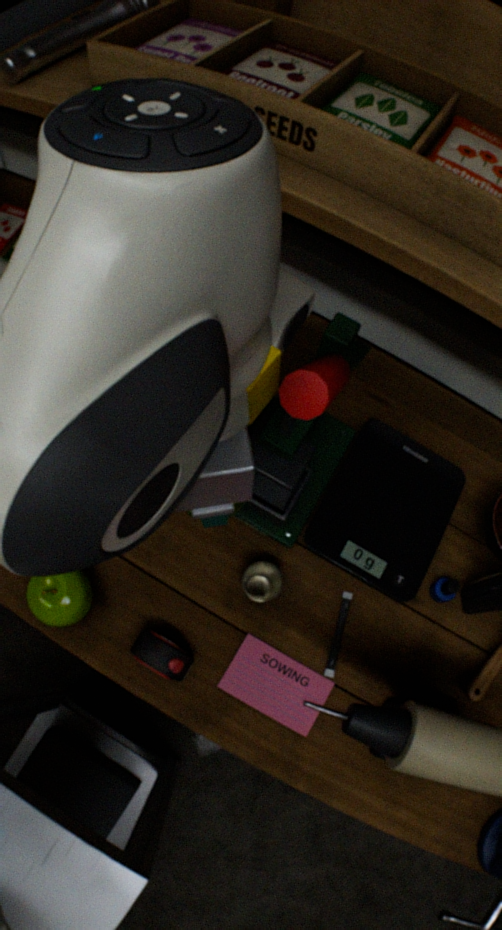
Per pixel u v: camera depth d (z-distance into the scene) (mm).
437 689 650
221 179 136
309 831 1340
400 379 815
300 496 709
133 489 156
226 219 147
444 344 637
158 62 307
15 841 537
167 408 159
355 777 603
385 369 814
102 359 145
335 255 632
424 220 324
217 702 620
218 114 140
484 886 1303
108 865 542
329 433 745
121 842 1158
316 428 745
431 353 664
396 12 355
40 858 534
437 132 336
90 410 144
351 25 388
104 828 1084
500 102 385
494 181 318
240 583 673
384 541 693
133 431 152
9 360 138
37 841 541
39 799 593
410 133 328
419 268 324
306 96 308
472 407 775
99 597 649
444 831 586
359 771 606
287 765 602
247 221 155
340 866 1309
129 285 142
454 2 316
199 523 694
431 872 1316
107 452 148
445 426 852
